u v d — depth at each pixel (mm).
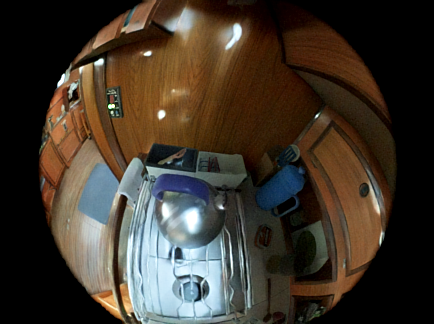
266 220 438
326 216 226
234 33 132
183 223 191
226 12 71
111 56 88
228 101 300
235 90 272
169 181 157
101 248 482
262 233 366
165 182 154
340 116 193
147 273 162
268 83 247
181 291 151
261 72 222
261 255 327
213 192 261
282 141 433
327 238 304
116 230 212
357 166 137
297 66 148
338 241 145
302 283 172
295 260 207
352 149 155
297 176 319
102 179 963
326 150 265
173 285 173
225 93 279
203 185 183
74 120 580
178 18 71
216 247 296
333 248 146
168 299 133
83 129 930
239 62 204
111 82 164
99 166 1032
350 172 164
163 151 418
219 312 131
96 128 261
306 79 193
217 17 87
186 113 322
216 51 178
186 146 432
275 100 290
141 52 133
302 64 127
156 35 93
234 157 480
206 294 175
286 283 236
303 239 373
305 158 375
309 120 336
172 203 206
